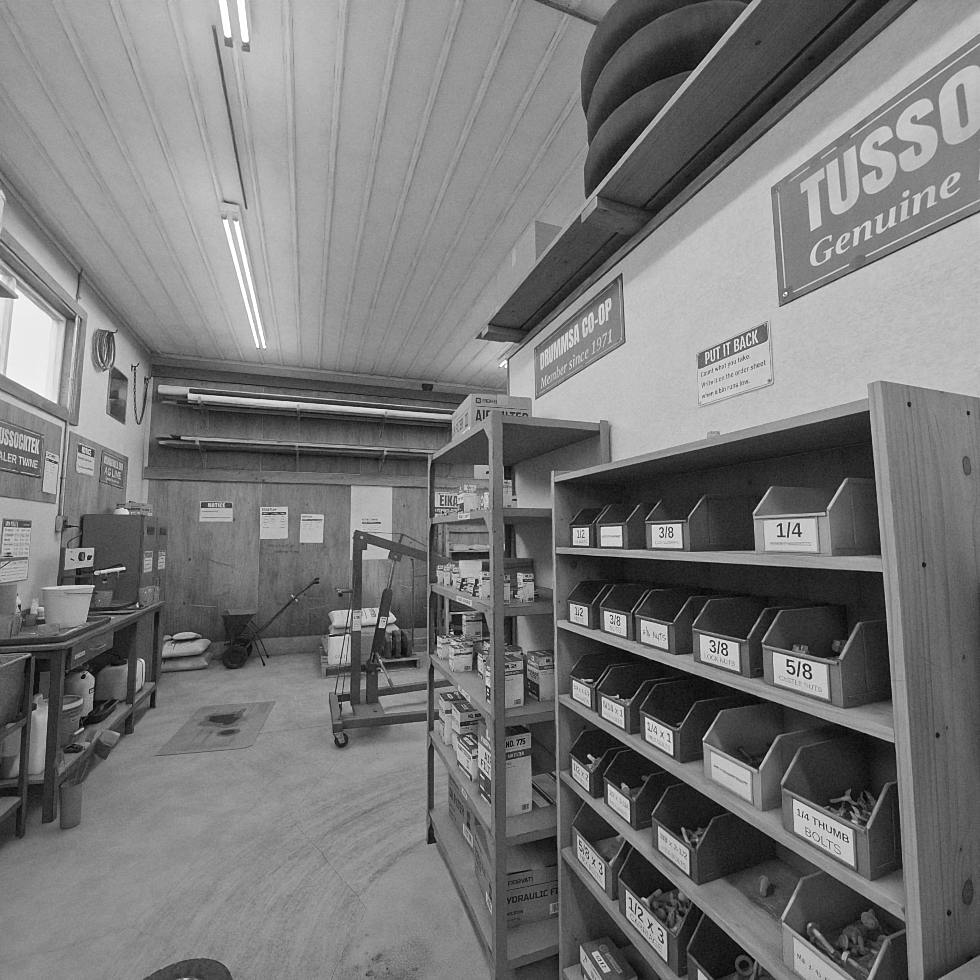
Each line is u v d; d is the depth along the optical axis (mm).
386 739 3428
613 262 1748
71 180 2977
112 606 3830
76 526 3784
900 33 891
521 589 1669
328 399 6194
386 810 2525
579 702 1439
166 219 3372
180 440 5651
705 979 949
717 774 956
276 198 3183
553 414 2180
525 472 2447
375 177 3008
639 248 1627
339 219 3406
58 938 1679
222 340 5474
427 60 2257
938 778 640
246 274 3906
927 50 849
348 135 2685
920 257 859
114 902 1859
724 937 1031
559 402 2130
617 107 1419
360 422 6564
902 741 635
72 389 3918
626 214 1536
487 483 7089
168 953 1628
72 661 2546
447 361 6206
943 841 633
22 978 1516
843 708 729
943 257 826
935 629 666
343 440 6464
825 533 759
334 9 2025
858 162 959
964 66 795
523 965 1589
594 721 1327
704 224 1354
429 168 2938
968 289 793
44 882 1961
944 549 690
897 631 646
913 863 616
